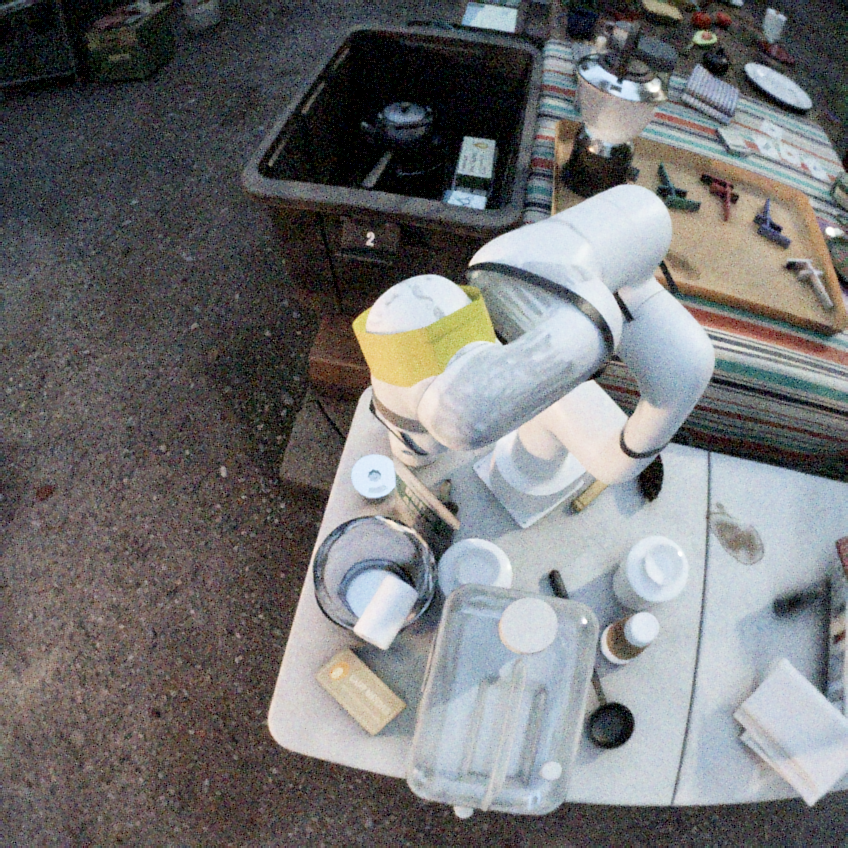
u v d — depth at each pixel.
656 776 0.743
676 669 0.827
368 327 0.420
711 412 1.087
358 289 1.251
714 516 0.952
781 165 1.268
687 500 0.965
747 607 0.873
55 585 1.567
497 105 1.431
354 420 1.015
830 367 0.952
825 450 1.103
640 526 0.942
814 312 1.015
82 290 2.118
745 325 0.985
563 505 0.956
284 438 1.852
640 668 0.829
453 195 1.328
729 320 0.987
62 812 1.218
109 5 2.777
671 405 0.548
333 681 0.789
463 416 0.389
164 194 2.387
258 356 1.987
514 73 1.341
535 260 0.433
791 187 1.152
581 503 0.944
